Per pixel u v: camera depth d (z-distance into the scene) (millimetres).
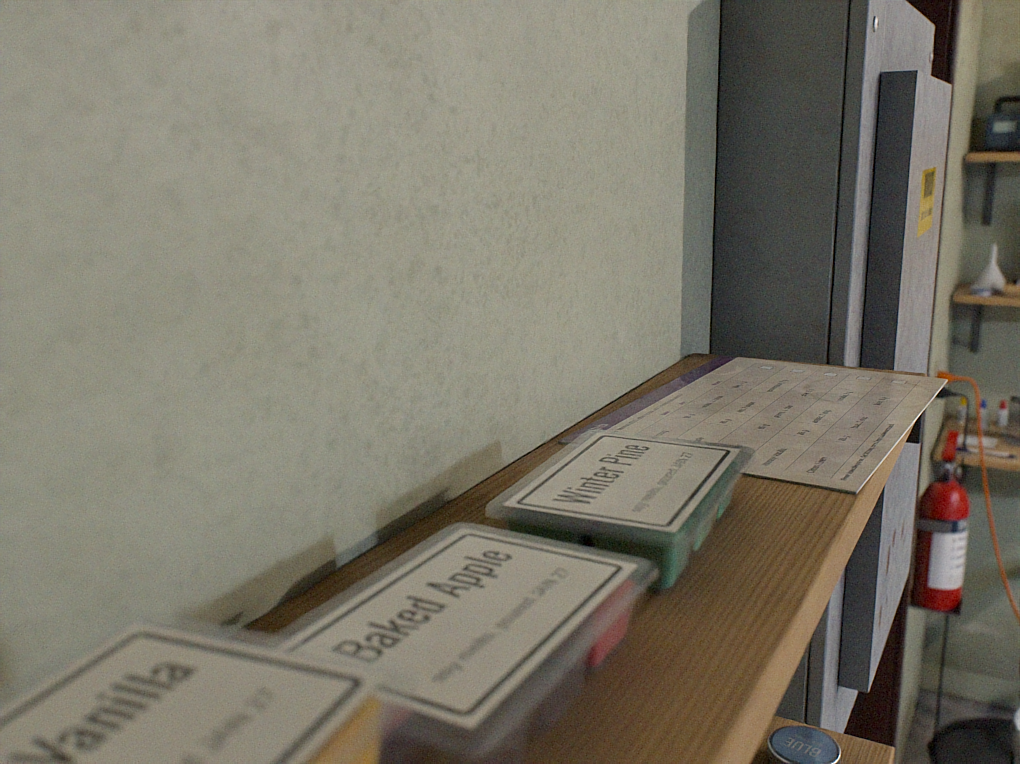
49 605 234
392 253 343
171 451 263
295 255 299
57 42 221
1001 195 2625
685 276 629
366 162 325
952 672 2980
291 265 297
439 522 370
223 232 271
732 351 684
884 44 655
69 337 231
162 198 252
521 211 424
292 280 299
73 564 239
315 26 296
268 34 279
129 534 253
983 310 2711
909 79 642
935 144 778
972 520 2851
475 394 405
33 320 223
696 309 657
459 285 385
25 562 227
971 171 2647
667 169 580
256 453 292
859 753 642
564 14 441
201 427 272
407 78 340
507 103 404
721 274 675
